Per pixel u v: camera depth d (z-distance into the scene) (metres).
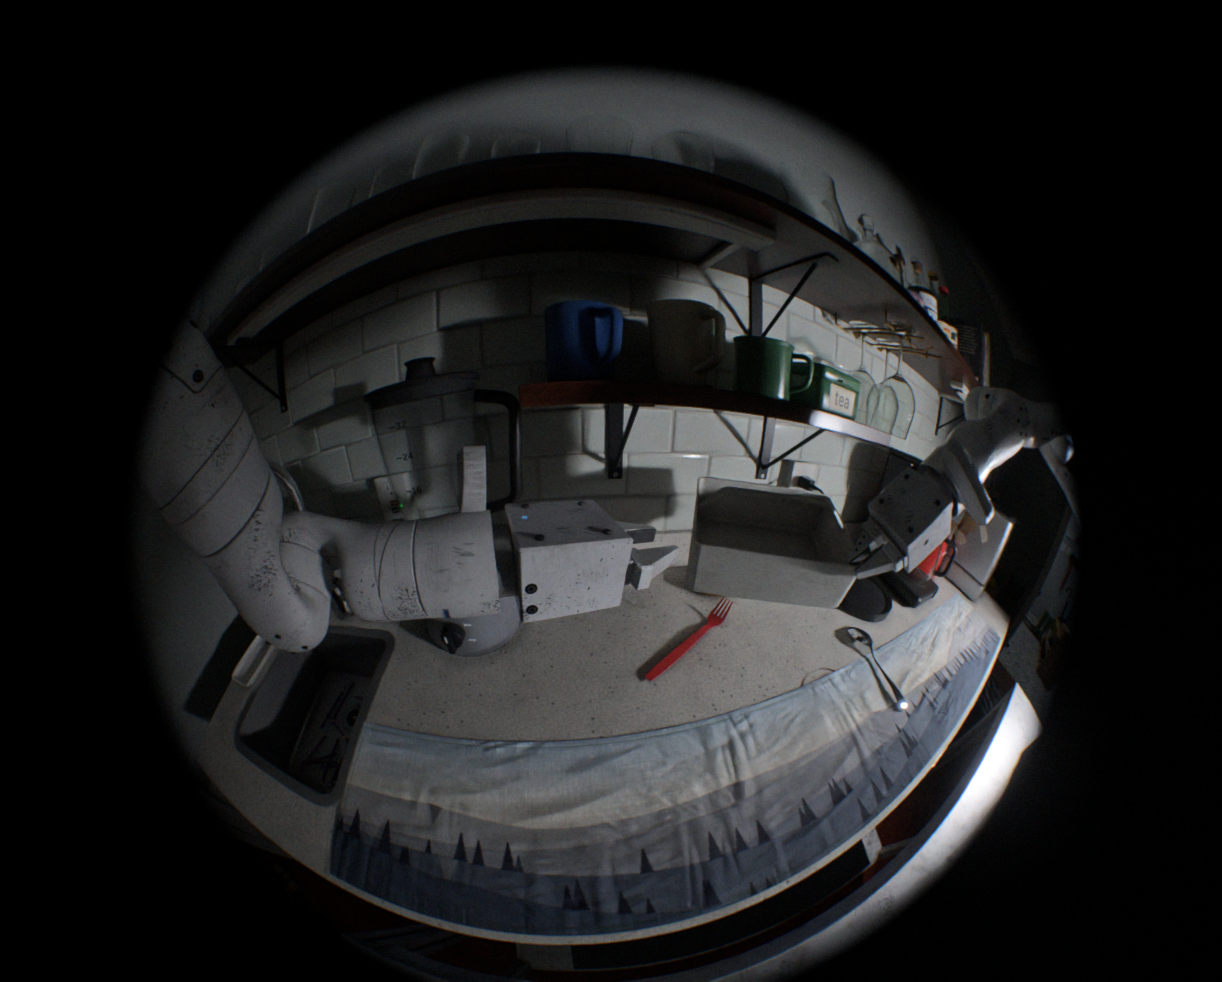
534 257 0.279
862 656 0.335
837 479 0.538
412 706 0.292
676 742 0.274
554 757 0.260
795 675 0.335
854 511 0.597
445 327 0.317
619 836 0.180
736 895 0.100
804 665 0.347
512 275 0.292
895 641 0.338
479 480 0.174
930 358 0.252
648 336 0.369
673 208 0.147
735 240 0.184
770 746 0.249
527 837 0.174
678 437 0.460
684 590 0.521
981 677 0.171
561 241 0.246
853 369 0.397
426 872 0.110
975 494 0.099
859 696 0.273
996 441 0.079
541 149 0.146
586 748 0.272
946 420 0.460
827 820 0.142
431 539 0.154
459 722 0.286
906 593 0.411
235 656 0.323
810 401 0.320
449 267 0.262
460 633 0.335
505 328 0.337
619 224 0.204
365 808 0.148
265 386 0.219
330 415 0.335
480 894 0.105
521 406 0.231
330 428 0.347
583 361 0.271
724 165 0.166
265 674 0.238
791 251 0.182
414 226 0.121
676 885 0.125
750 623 0.438
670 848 0.163
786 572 0.266
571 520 0.204
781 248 0.184
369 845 0.110
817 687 0.307
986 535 0.298
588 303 0.237
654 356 0.298
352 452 0.382
